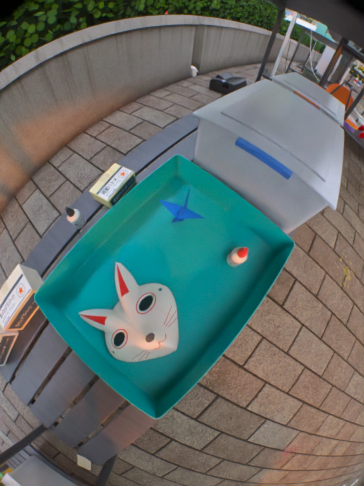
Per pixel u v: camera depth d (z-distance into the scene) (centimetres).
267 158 23.9
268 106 28.7
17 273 26.4
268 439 34.0
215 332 32.6
